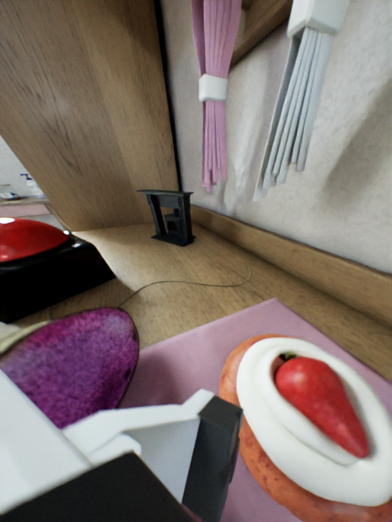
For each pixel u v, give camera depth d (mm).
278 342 88
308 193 183
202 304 182
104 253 301
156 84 333
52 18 245
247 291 201
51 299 179
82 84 296
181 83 311
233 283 215
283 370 68
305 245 202
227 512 71
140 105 343
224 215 344
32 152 326
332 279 180
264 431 57
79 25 257
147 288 208
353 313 168
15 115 289
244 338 144
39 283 164
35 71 268
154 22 283
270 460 57
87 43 271
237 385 73
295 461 51
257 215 265
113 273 223
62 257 168
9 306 154
